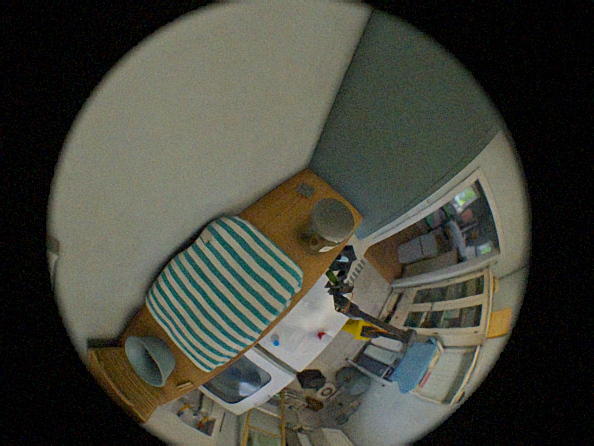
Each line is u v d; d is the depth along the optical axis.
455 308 0.609
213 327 0.192
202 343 0.170
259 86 0.119
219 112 0.119
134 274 0.155
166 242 0.203
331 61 0.118
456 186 0.552
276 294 0.230
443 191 0.698
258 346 0.789
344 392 1.097
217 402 0.423
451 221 2.216
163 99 0.053
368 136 0.257
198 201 0.215
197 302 0.206
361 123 0.244
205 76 0.064
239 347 0.203
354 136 0.283
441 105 0.070
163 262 0.224
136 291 0.174
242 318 0.210
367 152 0.290
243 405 0.462
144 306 0.211
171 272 0.209
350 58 0.116
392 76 0.101
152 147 0.085
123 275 0.127
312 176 0.461
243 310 0.217
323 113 0.267
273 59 0.084
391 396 0.542
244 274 0.242
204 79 0.066
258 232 0.287
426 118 0.121
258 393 0.545
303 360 0.735
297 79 0.137
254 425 0.390
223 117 0.130
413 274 1.803
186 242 0.259
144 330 0.182
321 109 0.248
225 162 0.201
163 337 0.197
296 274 0.260
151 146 0.083
